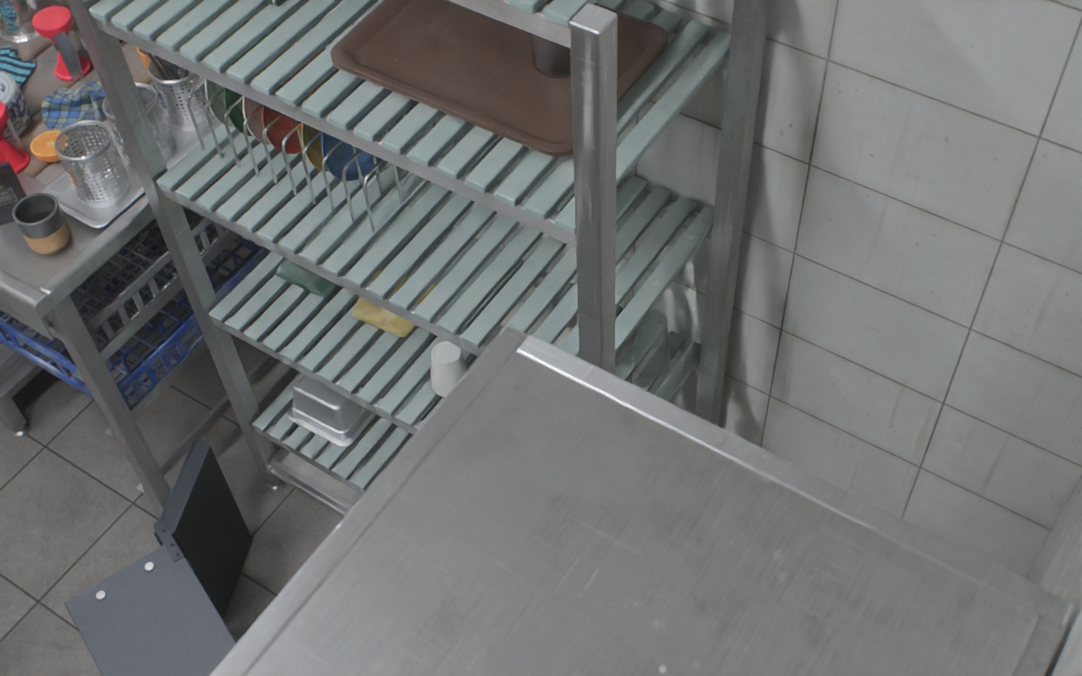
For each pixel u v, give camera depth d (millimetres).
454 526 958
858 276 2020
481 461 993
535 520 958
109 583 2405
